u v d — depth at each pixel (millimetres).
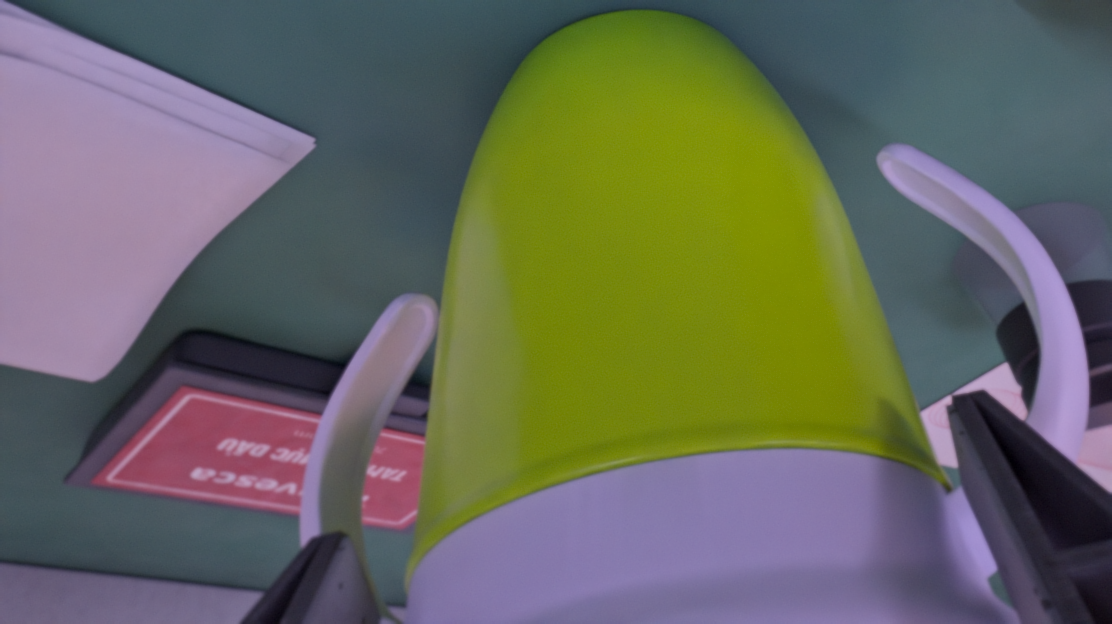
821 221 134
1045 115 214
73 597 314
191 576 338
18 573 308
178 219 194
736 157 134
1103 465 381
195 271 213
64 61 162
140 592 328
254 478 259
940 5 184
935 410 320
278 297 224
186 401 225
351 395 154
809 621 82
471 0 168
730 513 92
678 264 116
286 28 167
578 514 94
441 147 194
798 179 138
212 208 195
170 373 217
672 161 130
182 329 228
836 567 89
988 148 220
